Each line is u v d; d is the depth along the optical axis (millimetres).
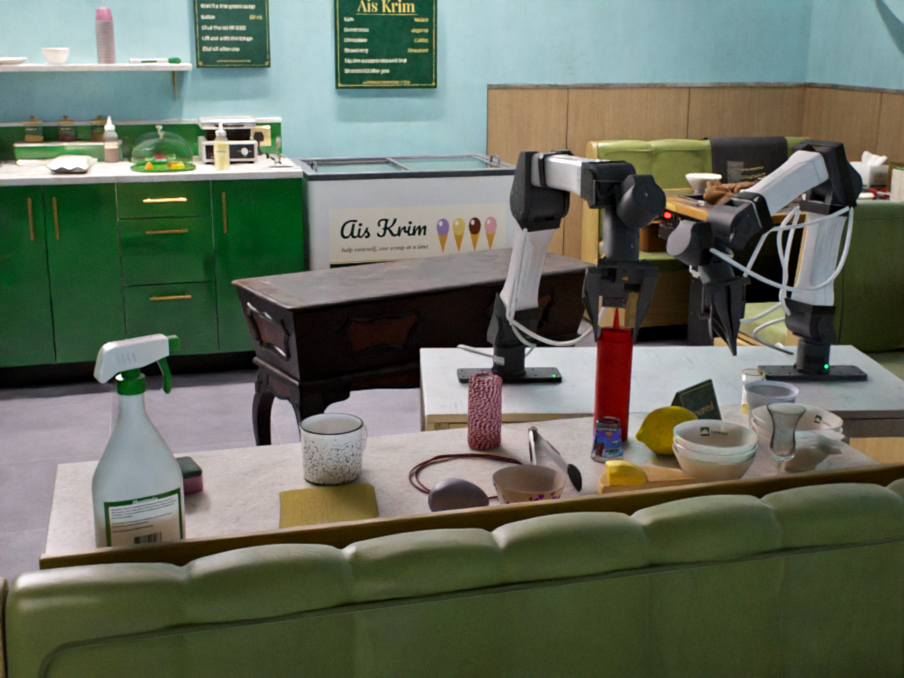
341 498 1524
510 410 2033
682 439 1555
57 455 4014
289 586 1183
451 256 4026
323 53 5376
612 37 5736
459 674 1241
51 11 5021
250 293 3500
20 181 4517
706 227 2011
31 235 4555
